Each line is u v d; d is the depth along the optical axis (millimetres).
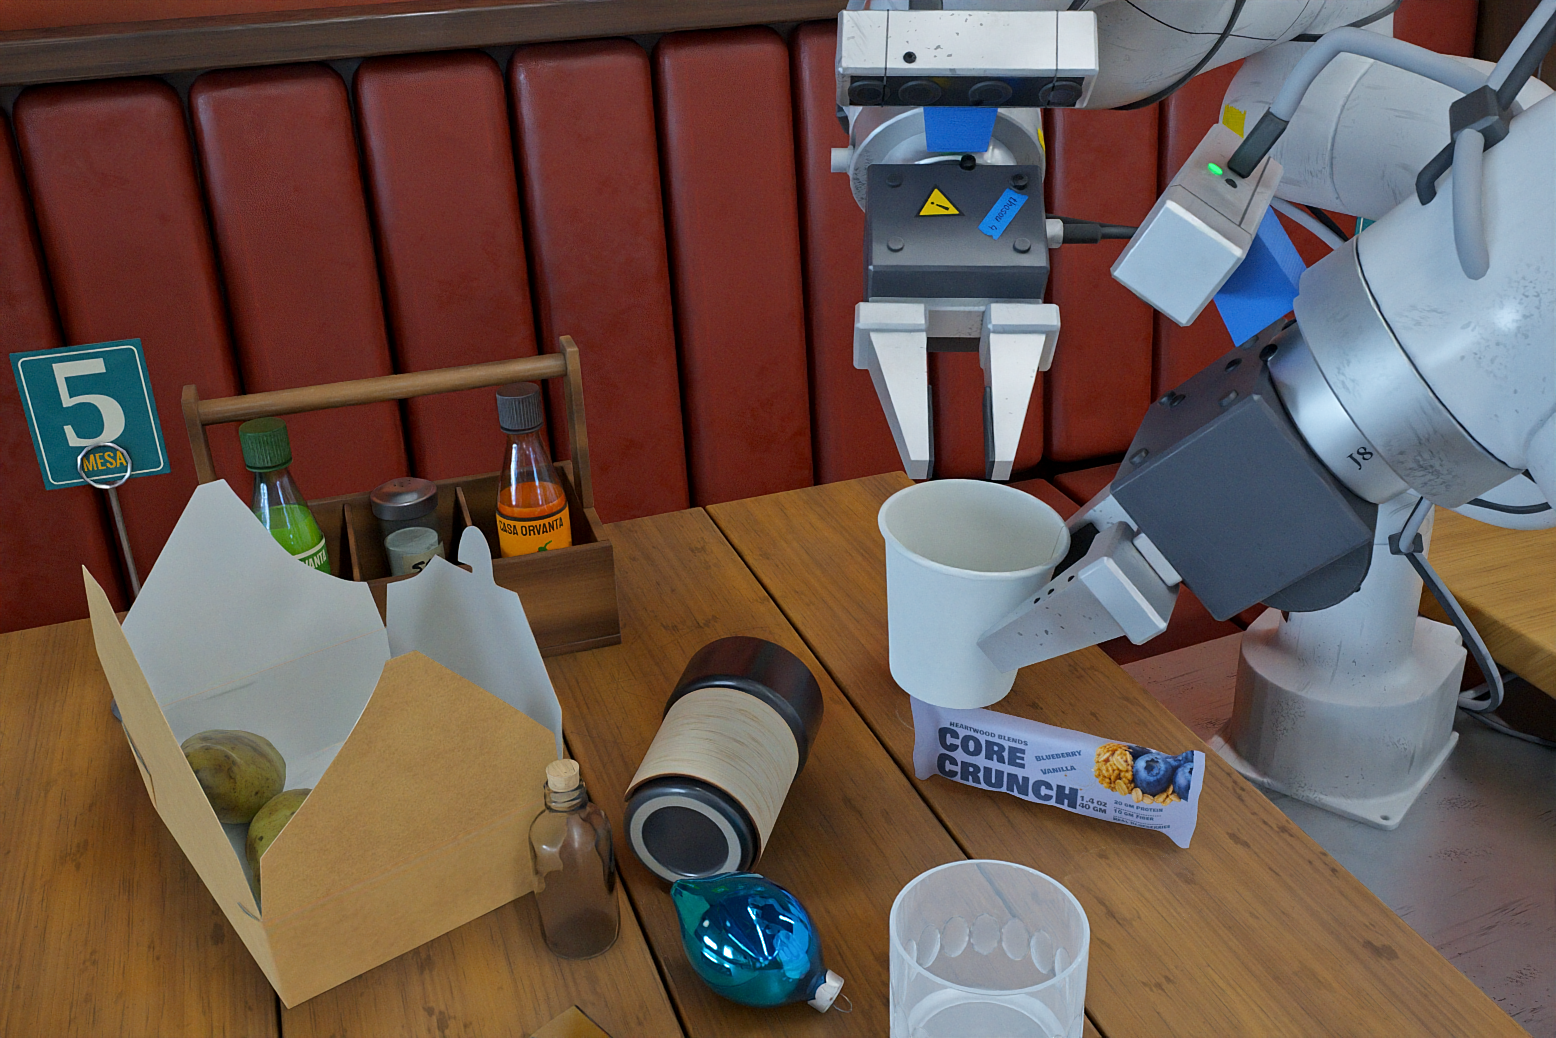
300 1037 674
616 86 1567
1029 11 511
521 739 706
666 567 1084
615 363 1665
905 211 541
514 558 940
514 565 938
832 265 1716
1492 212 355
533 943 725
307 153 1485
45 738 906
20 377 837
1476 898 840
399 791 671
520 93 1546
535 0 1501
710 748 738
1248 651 948
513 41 1497
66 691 955
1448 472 378
